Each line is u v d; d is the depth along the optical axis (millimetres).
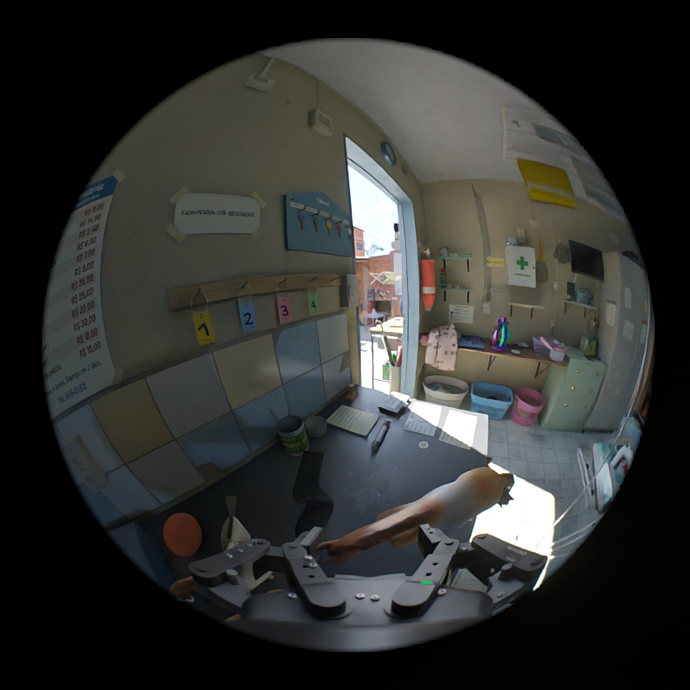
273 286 410
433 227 1614
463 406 1776
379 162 755
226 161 222
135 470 136
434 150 850
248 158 261
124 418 146
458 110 311
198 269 271
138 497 111
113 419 122
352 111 467
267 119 225
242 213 309
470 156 777
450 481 309
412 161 1081
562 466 564
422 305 1664
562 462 597
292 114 269
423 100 322
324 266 564
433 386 1967
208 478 293
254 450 415
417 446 438
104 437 89
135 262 153
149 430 193
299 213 425
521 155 433
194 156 153
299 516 264
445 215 1487
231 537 157
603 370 493
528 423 1172
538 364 1287
